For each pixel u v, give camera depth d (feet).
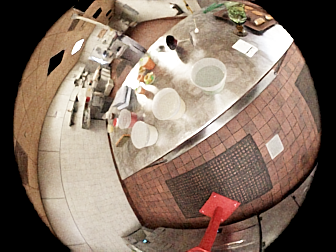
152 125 1.499
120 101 1.840
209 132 2.819
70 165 4.594
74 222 1.860
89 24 3.814
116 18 13.314
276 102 1.827
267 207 1.348
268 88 2.013
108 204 5.153
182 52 1.235
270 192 1.545
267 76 1.498
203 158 3.712
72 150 5.400
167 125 1.320
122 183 7.487
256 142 2.425
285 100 1.478
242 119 2.840
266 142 2.141
